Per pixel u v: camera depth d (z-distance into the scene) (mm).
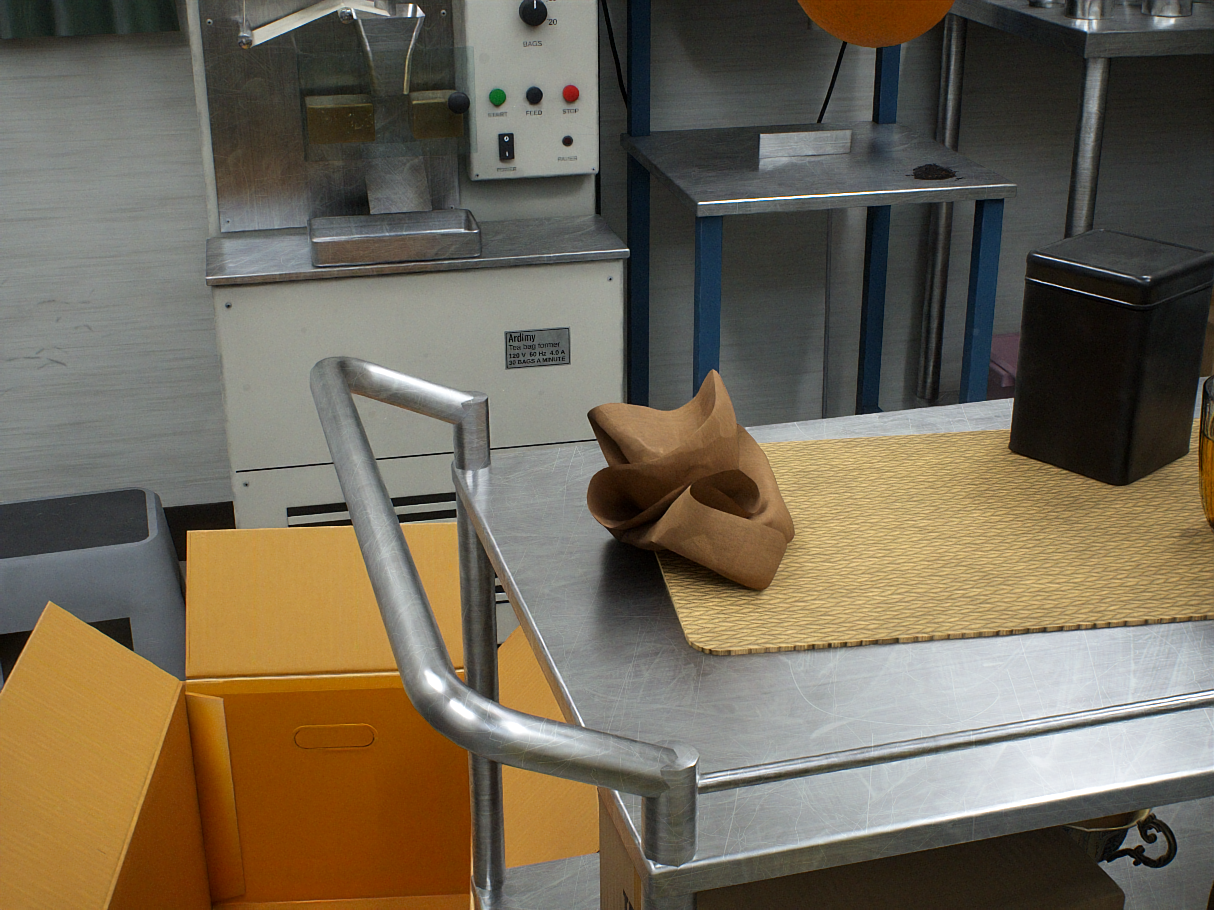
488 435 1017
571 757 621
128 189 2489
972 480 992
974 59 2702
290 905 1878
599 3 2534
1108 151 2819
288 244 2198
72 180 2466
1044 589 860
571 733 623
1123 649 807
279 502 2208
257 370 2131
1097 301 956
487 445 1018
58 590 2268
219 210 2215
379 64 2098
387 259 2106
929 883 911
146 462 2663
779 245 2755
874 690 774
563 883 1149
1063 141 2793
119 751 1597
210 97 2155
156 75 2434
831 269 2792
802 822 677
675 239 2711
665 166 2309
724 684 780
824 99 2673
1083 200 2254
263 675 1774
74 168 2460
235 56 2142
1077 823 1140
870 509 954
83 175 2467
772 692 773
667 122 2631
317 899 1886
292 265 2105
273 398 2150
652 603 855
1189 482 987
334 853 1863
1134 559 892
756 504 885
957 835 685
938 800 691
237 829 1834
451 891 1893
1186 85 2802
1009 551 902
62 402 2594
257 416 2155
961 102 2726
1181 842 1187
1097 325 960
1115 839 1082
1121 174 2841
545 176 2249
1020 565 886
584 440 2270
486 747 612
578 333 2207
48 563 2256
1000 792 696
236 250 2172
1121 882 1146
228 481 2706
